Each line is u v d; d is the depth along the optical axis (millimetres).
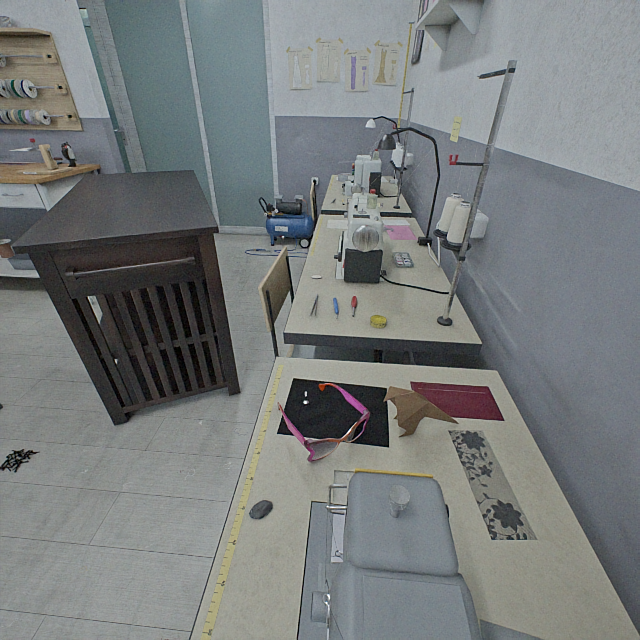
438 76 1741
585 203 612
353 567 284
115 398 1503
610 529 517
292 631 407
